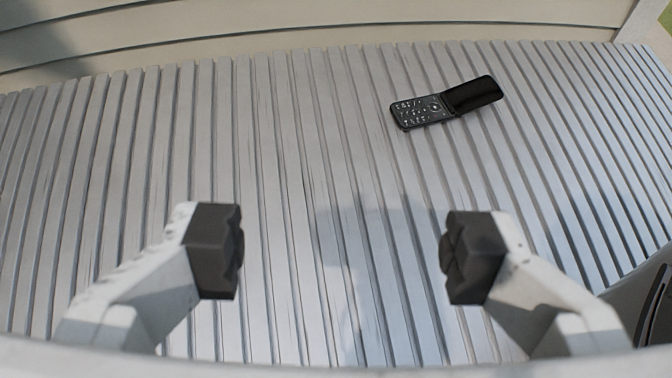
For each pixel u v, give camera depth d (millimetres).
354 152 588
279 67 672
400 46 711
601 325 63
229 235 85
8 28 676
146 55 836
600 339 61
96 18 726
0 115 609
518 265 78
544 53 728
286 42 874
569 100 668
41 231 510
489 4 842
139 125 601
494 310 87
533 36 942
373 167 590
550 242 533
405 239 521
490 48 723
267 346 448
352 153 587
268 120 612
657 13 871
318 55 690
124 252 496
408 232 527
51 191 550
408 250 514
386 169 575
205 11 767
